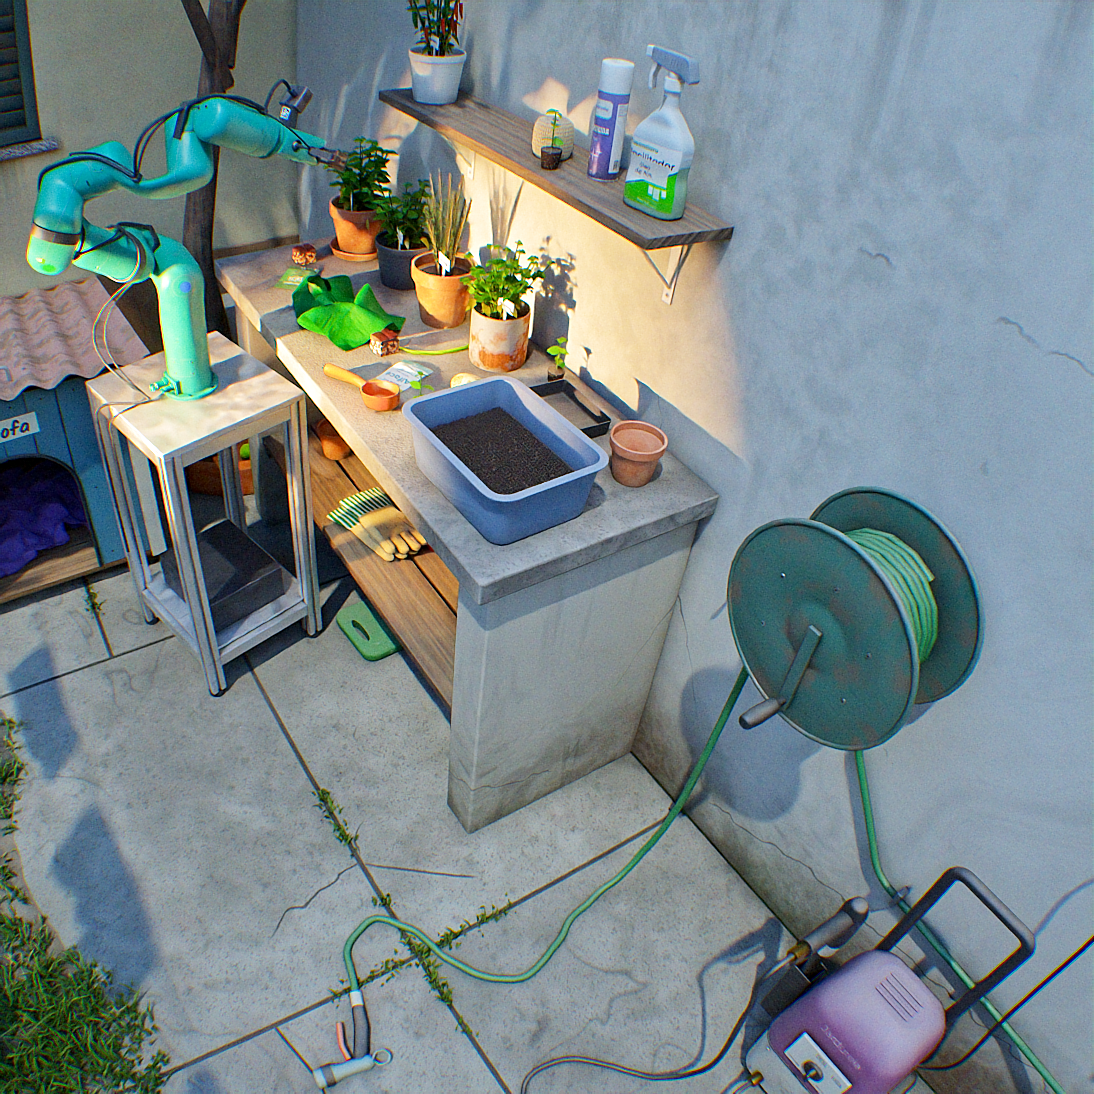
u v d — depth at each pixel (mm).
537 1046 1637
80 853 1819
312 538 2183
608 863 1980
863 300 1257
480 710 1695
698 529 1751
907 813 1482
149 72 2443
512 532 1468
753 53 1259
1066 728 1161
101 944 1667
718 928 1874
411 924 1815
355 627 2447
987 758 1301
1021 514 1140
